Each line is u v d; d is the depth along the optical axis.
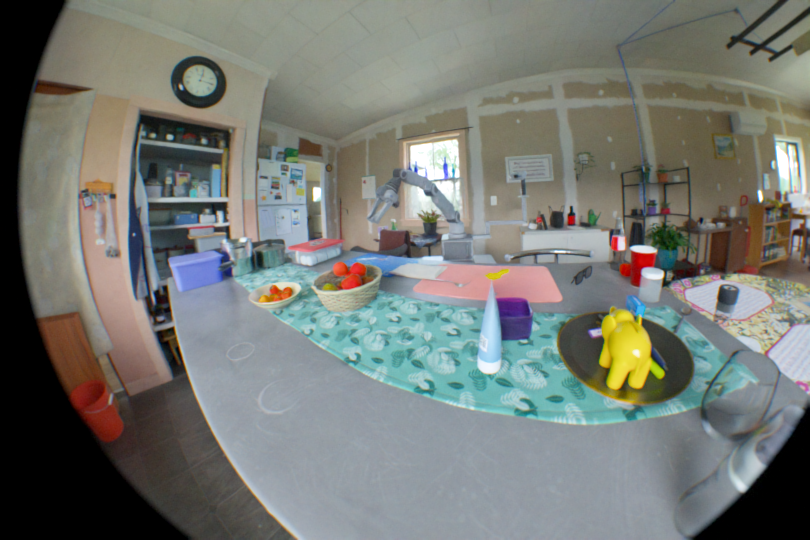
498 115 2.437
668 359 0.167
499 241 2.445
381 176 3.062
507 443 0.140
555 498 0.061
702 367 0.116
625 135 1.865
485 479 0.099
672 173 1.628
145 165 0.743
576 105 2.080
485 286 0.629
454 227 1.217
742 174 1.110
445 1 1.123
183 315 0.267
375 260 0.969
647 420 0.100
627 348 0.174
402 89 2.264
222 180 1.150
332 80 1.790
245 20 0.780
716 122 1.281
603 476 0.064
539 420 0.163
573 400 0.178
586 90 2.020
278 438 0.114
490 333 0.261
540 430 0.148
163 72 0.535
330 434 0.144
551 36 1.501
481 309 0.488
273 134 2.257
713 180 1.357
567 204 2.153
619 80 1.842
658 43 1.178
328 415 0.173
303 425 0.146
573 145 2.116
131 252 0.404
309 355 0.289
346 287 0.491
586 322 0.344
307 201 5.298
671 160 1.628
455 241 1.192
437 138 2.793
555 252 0.905
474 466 0.116
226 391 0.147
